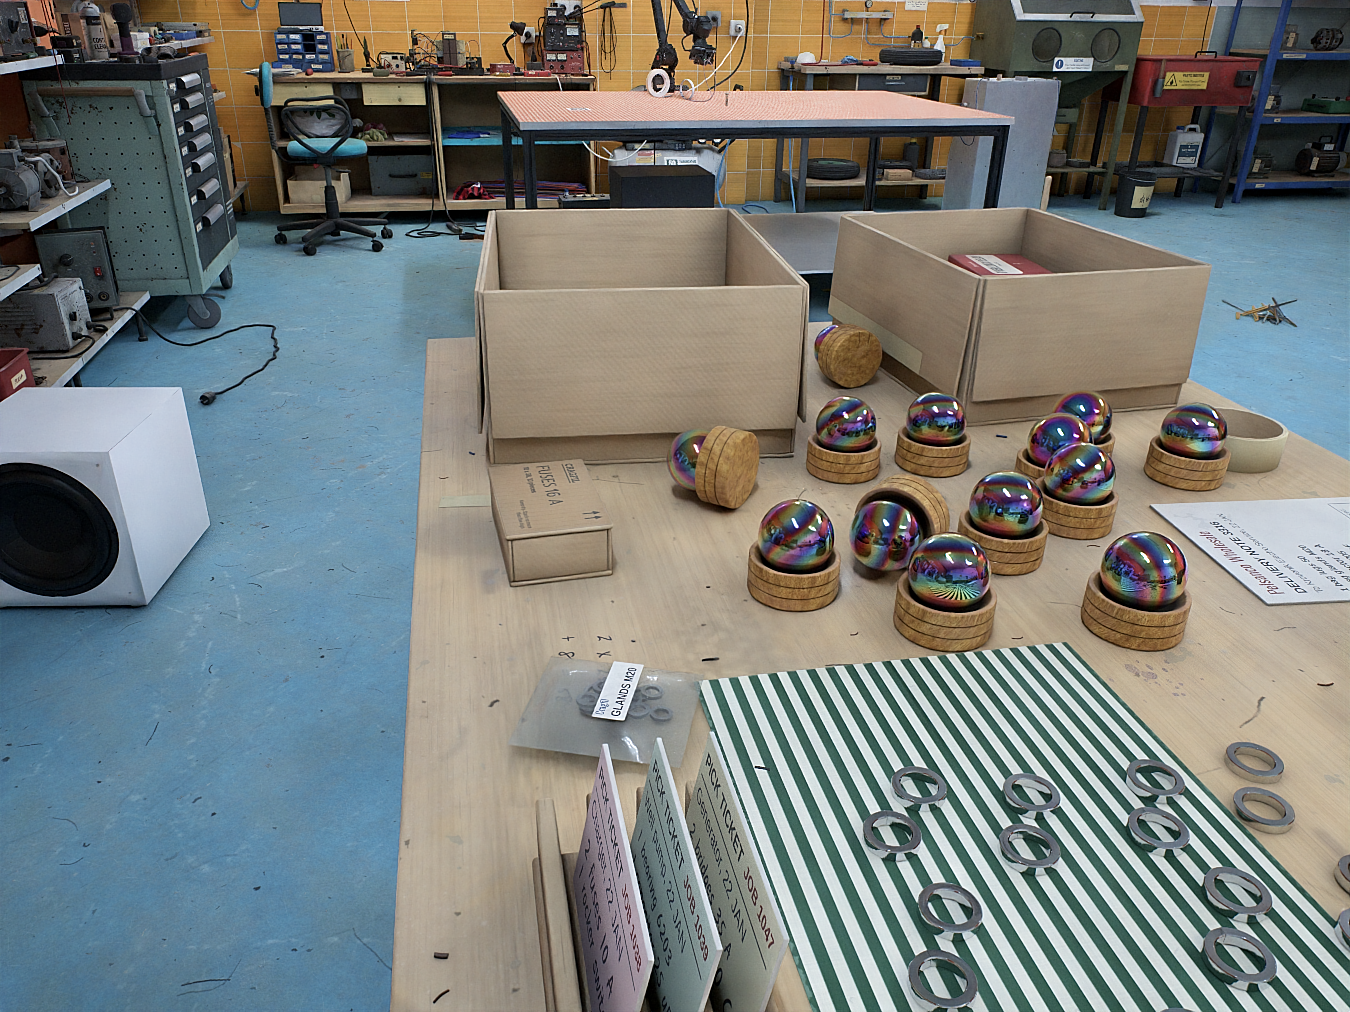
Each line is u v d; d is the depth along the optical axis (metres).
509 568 0.673
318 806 1.671
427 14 5.952
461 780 0.512
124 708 1.893
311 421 3.180
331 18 5.867
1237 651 0.624
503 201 5.960
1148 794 0.501
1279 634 0.641
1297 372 3.737
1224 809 0.498
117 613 2.182
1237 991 0.406
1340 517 0.785
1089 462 0.736
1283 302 4.628
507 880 0.454
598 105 4.148
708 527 0.761
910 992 0.402
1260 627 0.648
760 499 0.805
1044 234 1.171
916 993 0.398
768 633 0.635
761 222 4.950
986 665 0.604
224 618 2.170
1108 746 0.540
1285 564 0.718
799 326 0.823
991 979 0.410
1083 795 0.506
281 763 1.763
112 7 3.534
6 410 2.217
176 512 2.332
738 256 1.067
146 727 1.845
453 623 0.640
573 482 0.734
